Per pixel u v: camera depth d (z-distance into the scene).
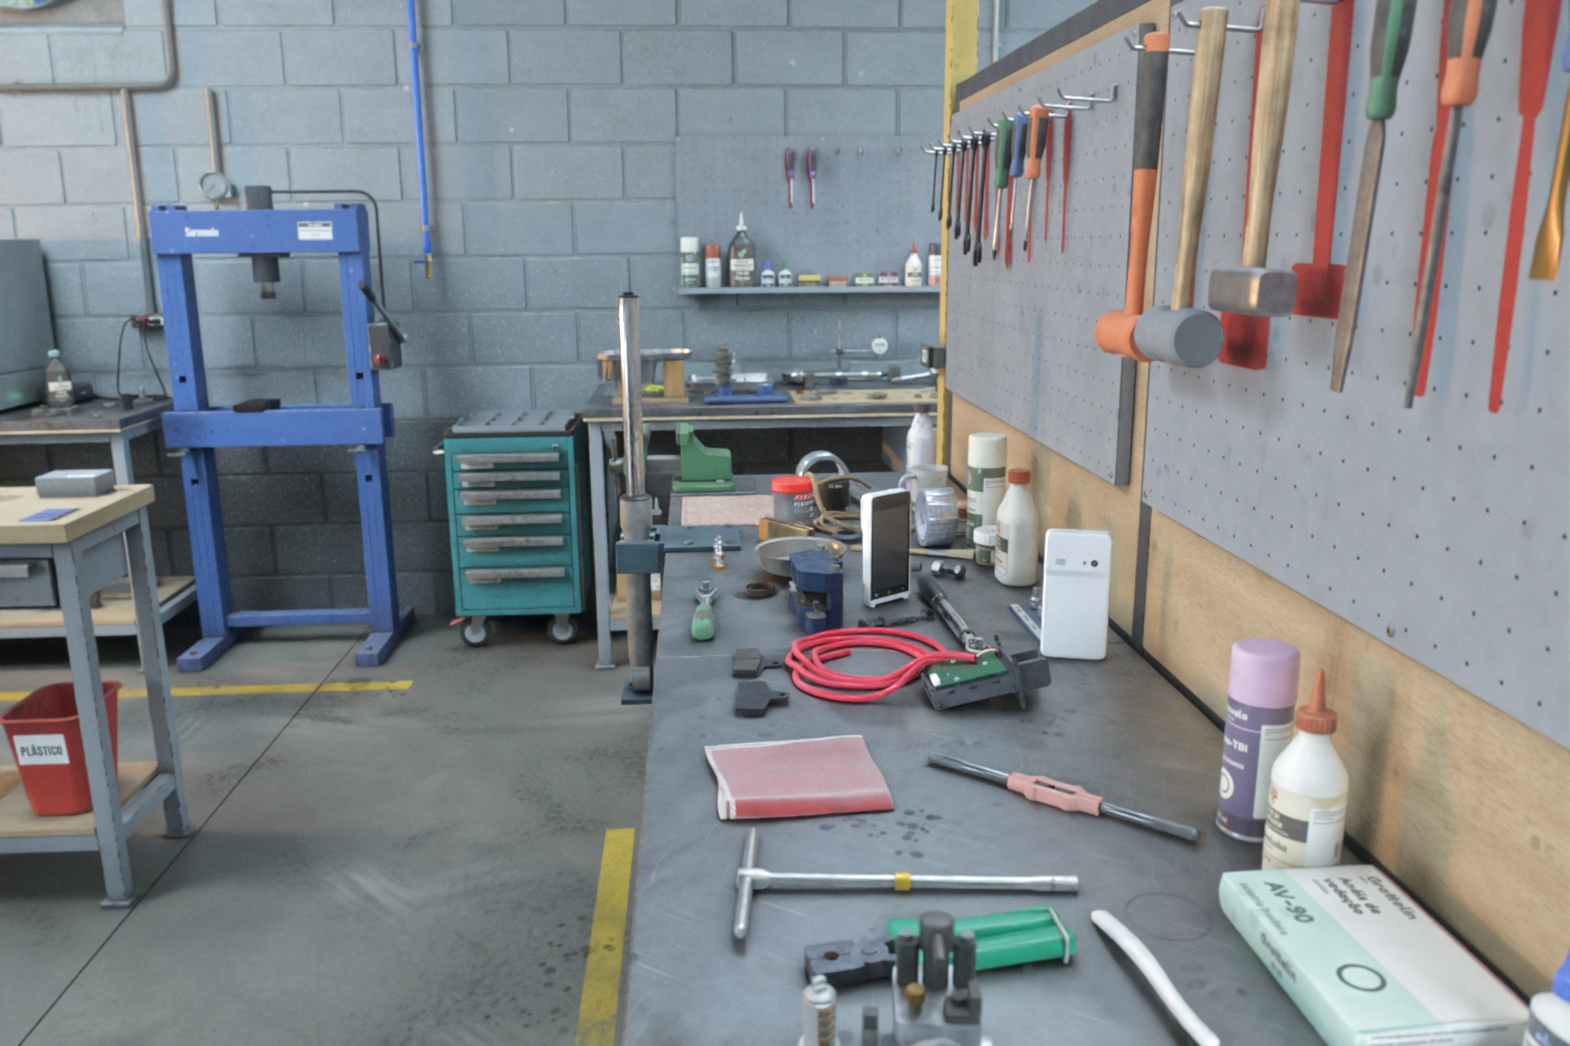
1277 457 1.113
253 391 4.359
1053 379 1.813
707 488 2.459
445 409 4.428
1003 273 2.091
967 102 2.421
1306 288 1.050
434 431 4.444
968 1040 0.695
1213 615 1.311
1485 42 0.735
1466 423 0.834
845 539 2.059
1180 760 1.192
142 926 2.486
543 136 4.235
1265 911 0.868
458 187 4.253
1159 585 1.465
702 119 4.264
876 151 4.316
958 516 2.098
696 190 4.299
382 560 4.175
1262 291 0.976
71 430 3.751
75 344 4.271
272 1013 2.203
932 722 1.292
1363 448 0.967
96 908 2.554
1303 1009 0.795
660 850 1.023
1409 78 0.889
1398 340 0.914
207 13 4.056
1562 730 0.745
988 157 2.169
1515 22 0.770
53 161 4.125
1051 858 1.005
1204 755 1.203
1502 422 0.796
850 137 4.298
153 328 4.281
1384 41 0.820
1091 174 1.615
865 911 0.927
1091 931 0.897
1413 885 0.944
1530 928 0.807
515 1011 2.211
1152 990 0.825
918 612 1.676
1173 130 1.335
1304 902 0.879
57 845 2.523
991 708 1.330
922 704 1.343
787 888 0.961
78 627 2.418
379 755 3.330
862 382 4.420
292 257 4.265
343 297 3.962
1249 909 0.874
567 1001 2.240
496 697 3.755
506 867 2.727
